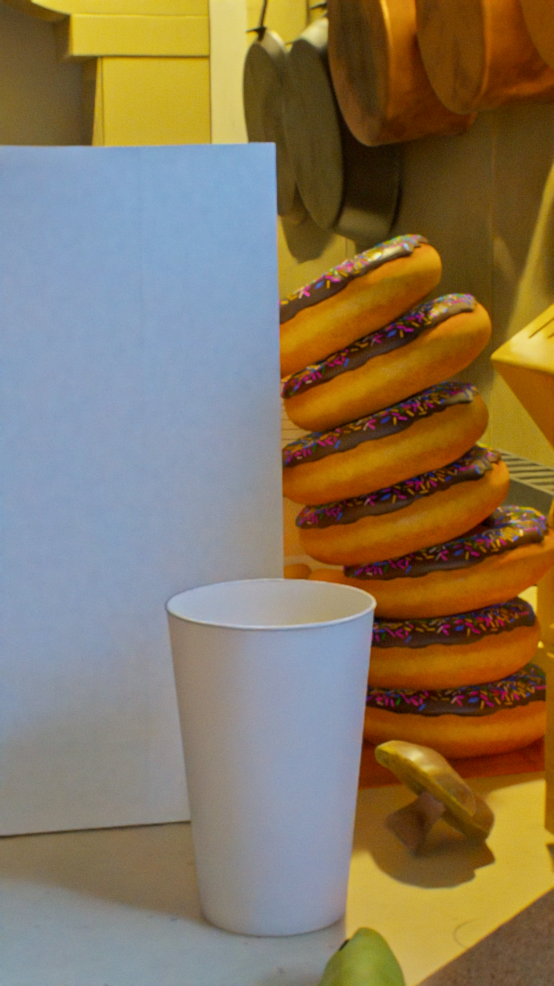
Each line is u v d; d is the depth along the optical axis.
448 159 1.719
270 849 0.634
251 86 2.215
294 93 1.944
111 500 0.721
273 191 0.721
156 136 2.674
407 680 0.822
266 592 0.686
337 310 0.782
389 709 0.833
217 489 0.732
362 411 0.803
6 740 0.735
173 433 0.721
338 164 1.846
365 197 1.851
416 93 1.599
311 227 2.164
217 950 0.632
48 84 2.954
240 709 0.622
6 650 0.729
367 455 0.794
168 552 0.731
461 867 0.707
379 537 0.811
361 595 0.664
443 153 1.731
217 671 0.622
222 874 0.643
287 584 0.685
